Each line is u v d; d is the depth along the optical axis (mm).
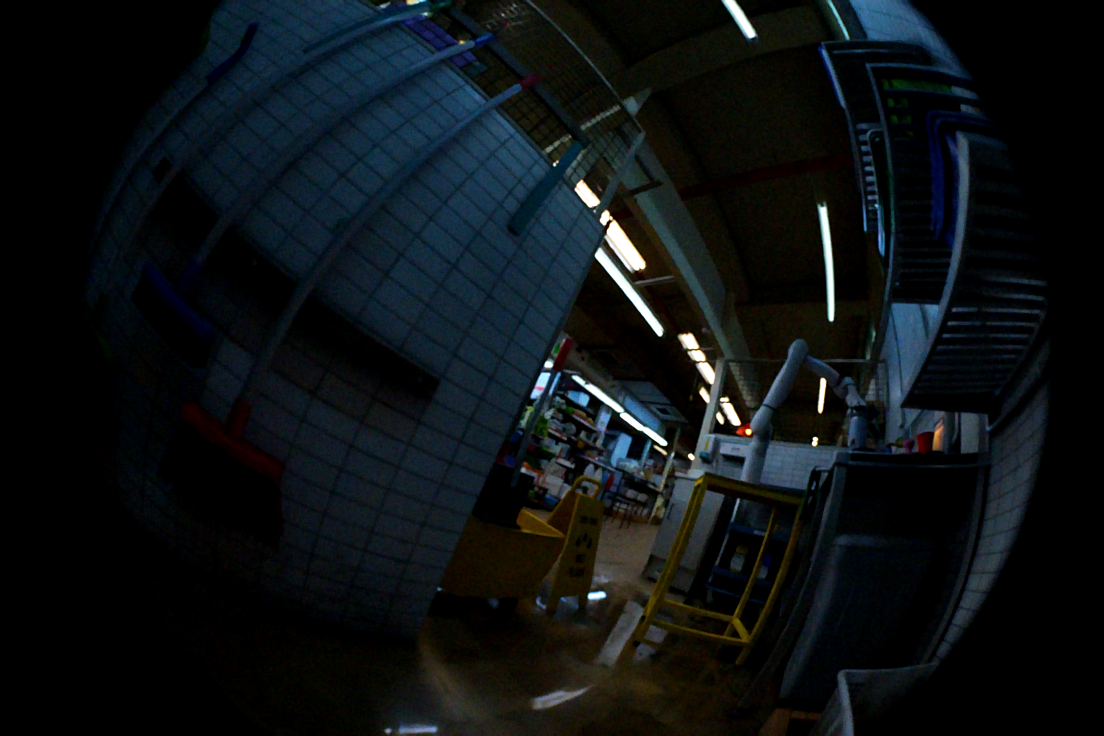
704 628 976
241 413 255
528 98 2296
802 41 746
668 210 2120
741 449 2040
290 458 349
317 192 372
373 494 449
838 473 563
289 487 340
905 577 261
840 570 451
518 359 685
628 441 7508
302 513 348
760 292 3248
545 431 4121
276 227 328
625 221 3380
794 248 2543
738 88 1497
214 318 257
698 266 2478
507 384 664
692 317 4001
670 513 1928
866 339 2534
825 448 1645
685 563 1631
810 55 897
